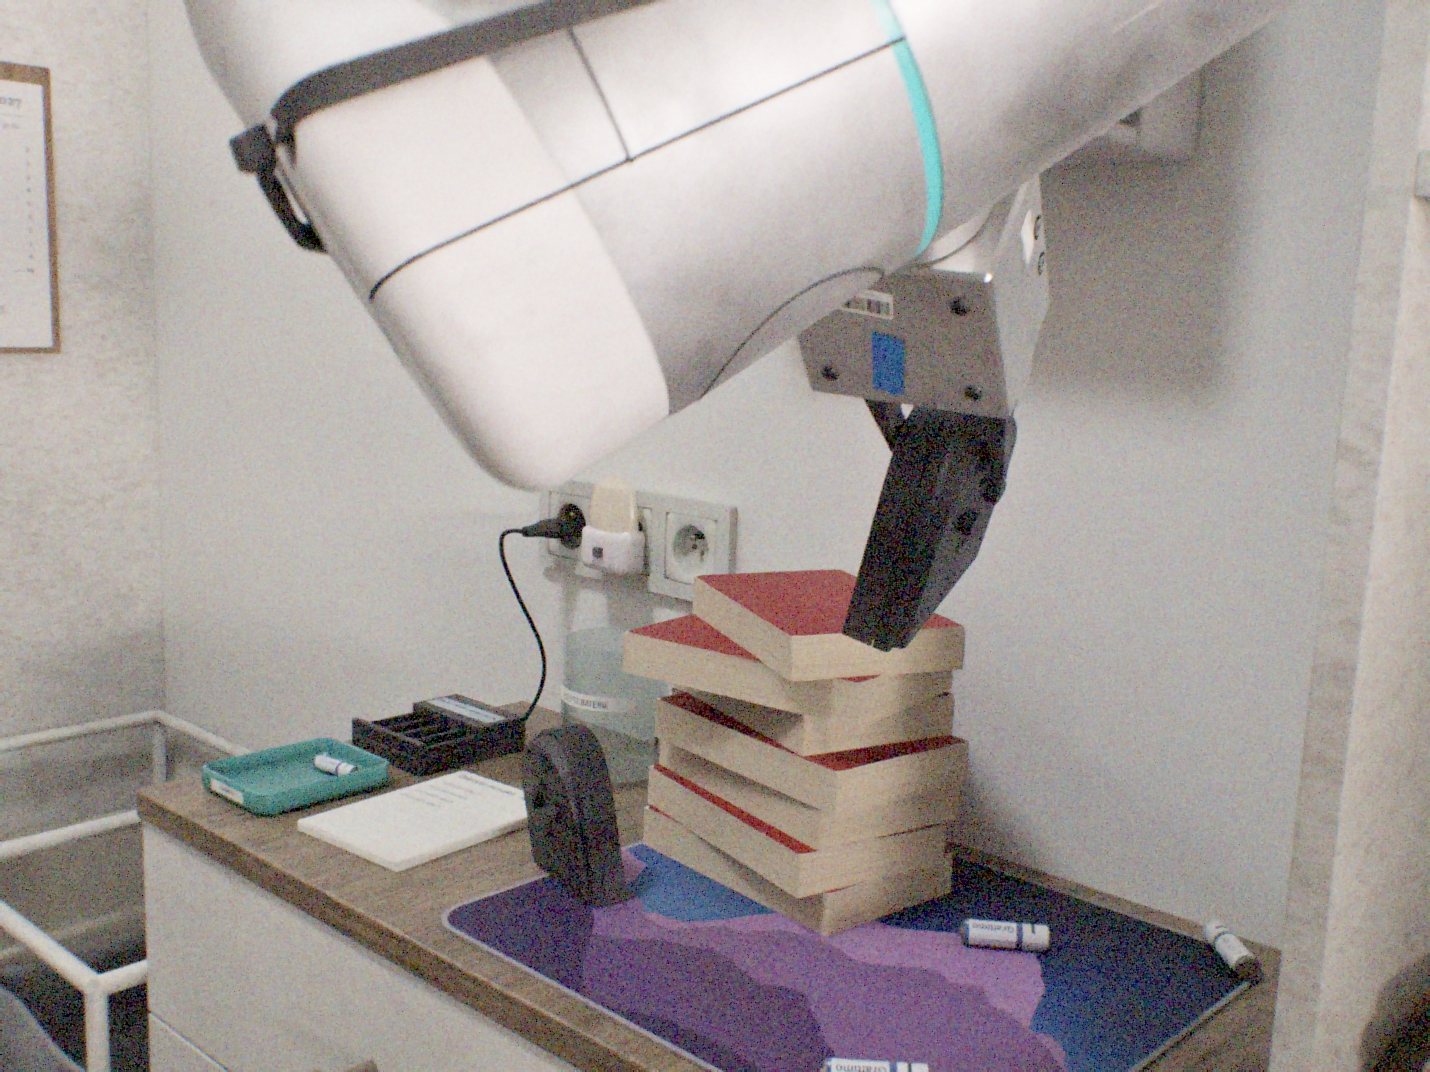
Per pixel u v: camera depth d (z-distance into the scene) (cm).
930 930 84.2
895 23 22.9
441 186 21.5
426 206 21.5
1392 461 56.5
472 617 133.9
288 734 158.8
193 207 161.8
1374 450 55.8
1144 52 25.7
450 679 137.2
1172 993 77.5
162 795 102.2
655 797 95.6
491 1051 77.4
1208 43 27.0
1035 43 24.1
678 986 76.1
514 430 23.6
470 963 78.3
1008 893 90.0
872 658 81.3
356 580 146.6
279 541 156.2
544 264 22.2
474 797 102.0
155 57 164.4
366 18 22.2
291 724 158.2
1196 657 85.7
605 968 77.9
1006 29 23.7
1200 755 86.2
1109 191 86.6
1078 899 89.5
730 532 109.5
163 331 169.5
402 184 21.4
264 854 92.2
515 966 77.9
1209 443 83.9
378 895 86.6
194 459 167.4
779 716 85.0
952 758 86.1
